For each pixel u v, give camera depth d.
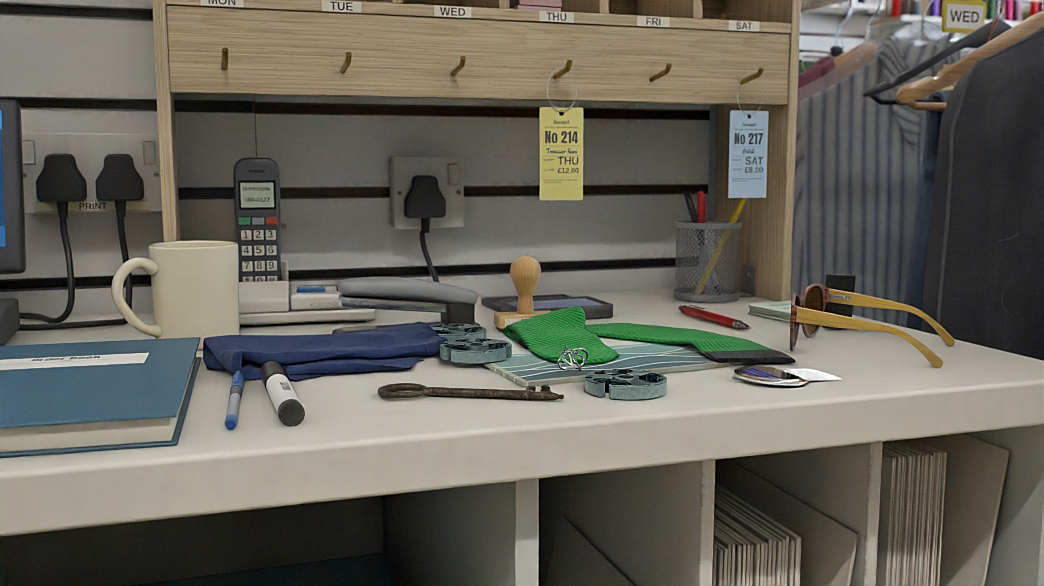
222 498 0.587
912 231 1.449
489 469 0.639
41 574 1.113
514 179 1.246
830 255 1.415
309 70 0.984
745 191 1.133
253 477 0.592
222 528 1.171
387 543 1.208
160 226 1.120
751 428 0.698
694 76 1.118
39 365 0.735
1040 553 0.849
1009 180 1.003
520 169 1.247
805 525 0.898
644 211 1.309
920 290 1.314
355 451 0.609
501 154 1.237
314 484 0.604
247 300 1.010
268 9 0.965
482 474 0.638
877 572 0.868
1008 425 0.773
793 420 0.709
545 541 1.138
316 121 1.160
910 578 0.866
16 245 0.938
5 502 0.550
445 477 0.630
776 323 1.046
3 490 0.549
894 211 1.439
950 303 1.036
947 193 1.037
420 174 1.170
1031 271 1.015
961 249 1.023
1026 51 1.022
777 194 1.189
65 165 1.027
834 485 0.864
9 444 0.578
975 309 1.012
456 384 0.763
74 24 1.067
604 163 1.282
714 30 1.119
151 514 0.575
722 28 1.119
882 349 0.904
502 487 0.715
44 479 0.555
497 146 1.234
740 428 0.696
